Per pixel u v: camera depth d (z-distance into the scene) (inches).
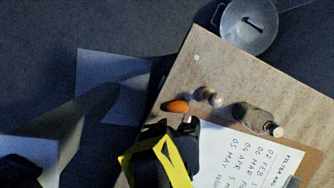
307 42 30.43
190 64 12.05
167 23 43.95
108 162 50.84
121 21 42.97
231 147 13.52
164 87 12.24
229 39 34.08
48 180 11.90
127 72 45.27
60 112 19.93
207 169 13.77
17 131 14.44
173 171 4.91
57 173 11.96
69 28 42.34
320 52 27.28
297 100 13.31
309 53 29.06
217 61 12.15
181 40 45.13
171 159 5.07
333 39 26.25
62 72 44.40
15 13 40.74
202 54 11.97
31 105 45.53
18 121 46.15
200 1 43.47
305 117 13.68
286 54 33.83
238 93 12.79
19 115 45.83
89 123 22.81
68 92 45.60
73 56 43.79
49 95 45.36
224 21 33.41
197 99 12.63
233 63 12.28
